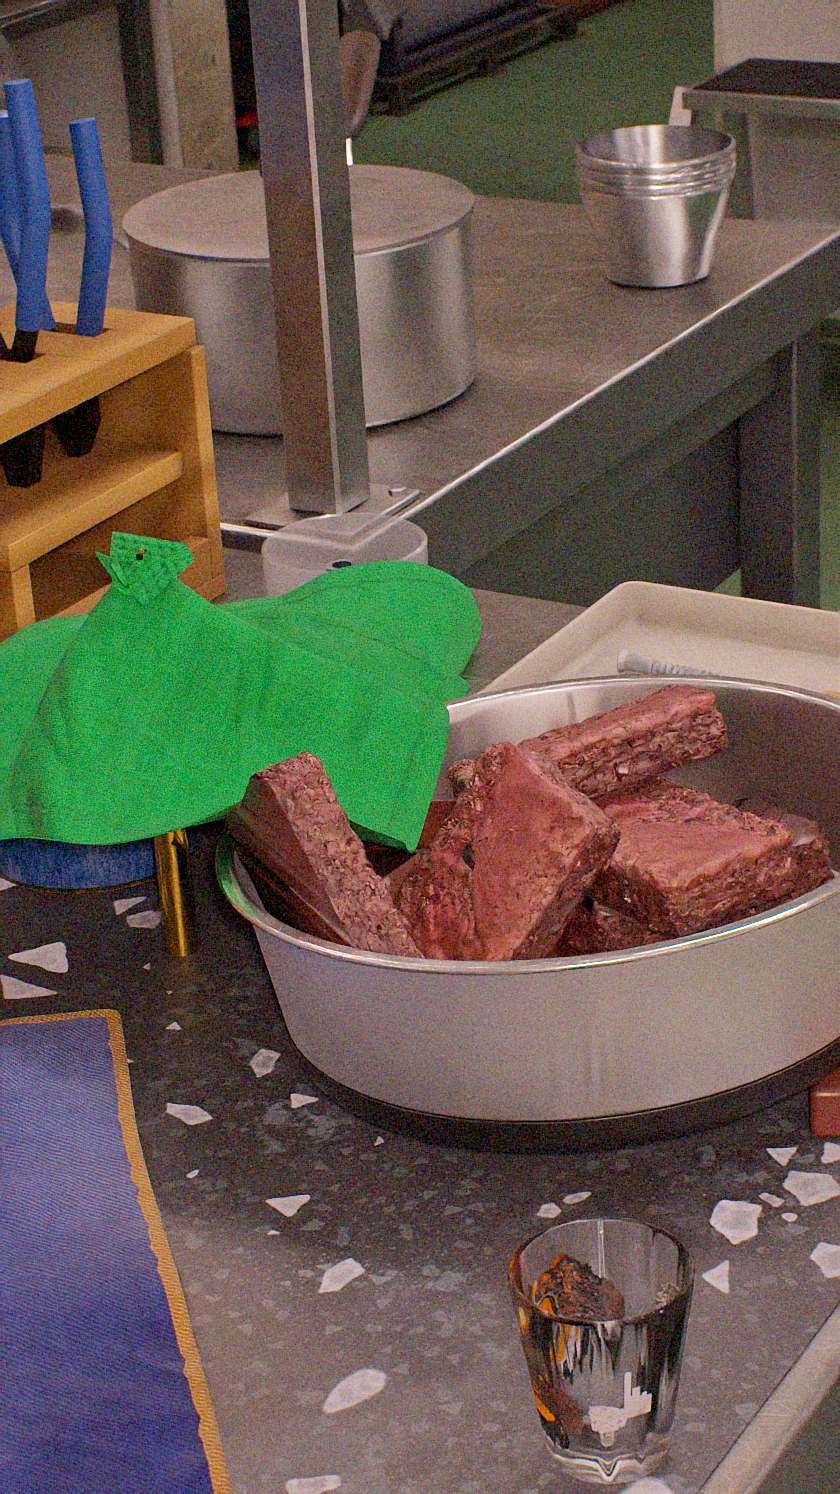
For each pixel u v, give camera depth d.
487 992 0.874
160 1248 0.888
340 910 0.913
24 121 1.225
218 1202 0.914
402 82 6.085
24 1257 0.888
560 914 0.927
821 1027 0.908
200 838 1.130
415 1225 0.897
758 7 4.436
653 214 1.729
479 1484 0.787
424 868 0.948
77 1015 1.015
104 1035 1.006
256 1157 0.936
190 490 1.343
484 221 1.919
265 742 1.012
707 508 1.875
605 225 1.750
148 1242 0.892
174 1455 0.801
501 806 0.932
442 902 0.941
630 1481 0.785
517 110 6.075
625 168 1.720
